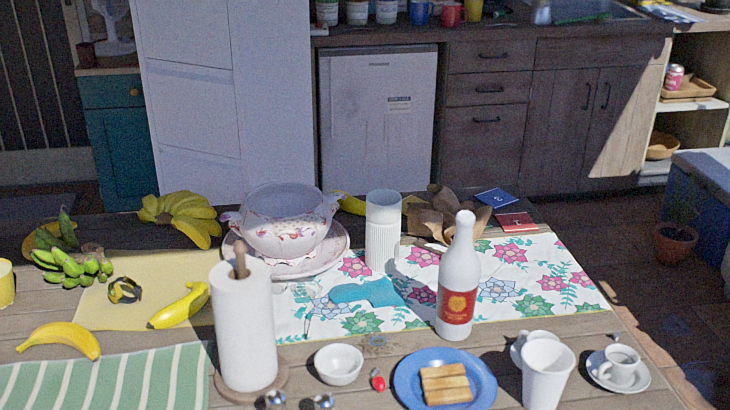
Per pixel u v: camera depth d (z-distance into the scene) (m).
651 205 3.371
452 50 2.847
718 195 2.813
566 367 1.204
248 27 2.079
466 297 1.318
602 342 1.387
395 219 1.527
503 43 2.867
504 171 3.180
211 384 1.276
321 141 2.965
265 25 2.172
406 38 2.758
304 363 1.326
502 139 3.094
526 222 1.781
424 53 2.839
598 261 2.944
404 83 2.890
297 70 2.445
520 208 1.853
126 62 2.871
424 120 2.990
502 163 3.157
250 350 1.193
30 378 1.282
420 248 1.677
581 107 3.078
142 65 2.213
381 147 3.022
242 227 1.550
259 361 1.213
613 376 1.271
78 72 2.784
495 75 2.934
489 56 2.852
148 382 1.275
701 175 2.914
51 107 3.321
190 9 2.046
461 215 1.264
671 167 3.122
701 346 2.478
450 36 2.784
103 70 2.796
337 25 2.841
